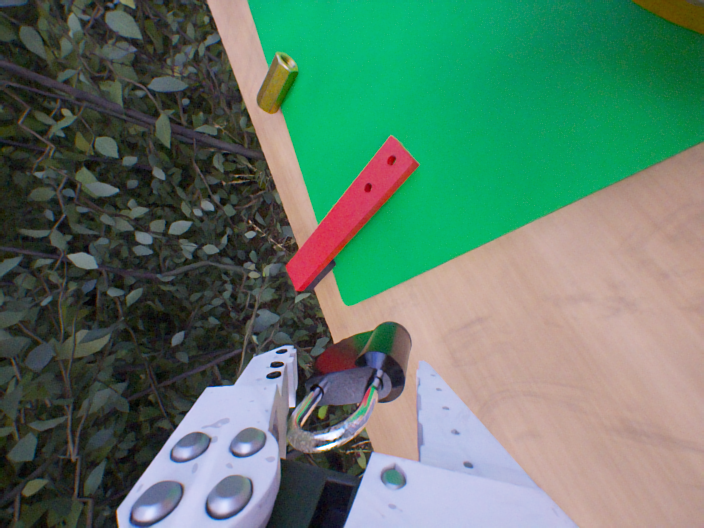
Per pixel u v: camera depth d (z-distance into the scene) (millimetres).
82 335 556
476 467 54
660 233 104
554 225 128
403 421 196
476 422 68
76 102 882
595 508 121
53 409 730
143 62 1274
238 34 381
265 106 288
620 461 114
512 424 144
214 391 65
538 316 134
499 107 139
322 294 261
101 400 547
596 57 112
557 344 129
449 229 161
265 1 313
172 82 766
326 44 237
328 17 234
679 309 101
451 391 83
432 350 177
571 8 117
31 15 1331
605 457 118
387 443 208
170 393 752
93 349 566
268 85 271
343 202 207
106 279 666
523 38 131
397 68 184
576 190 118
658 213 104
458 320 164
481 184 147
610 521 117
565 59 120
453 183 159
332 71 233
